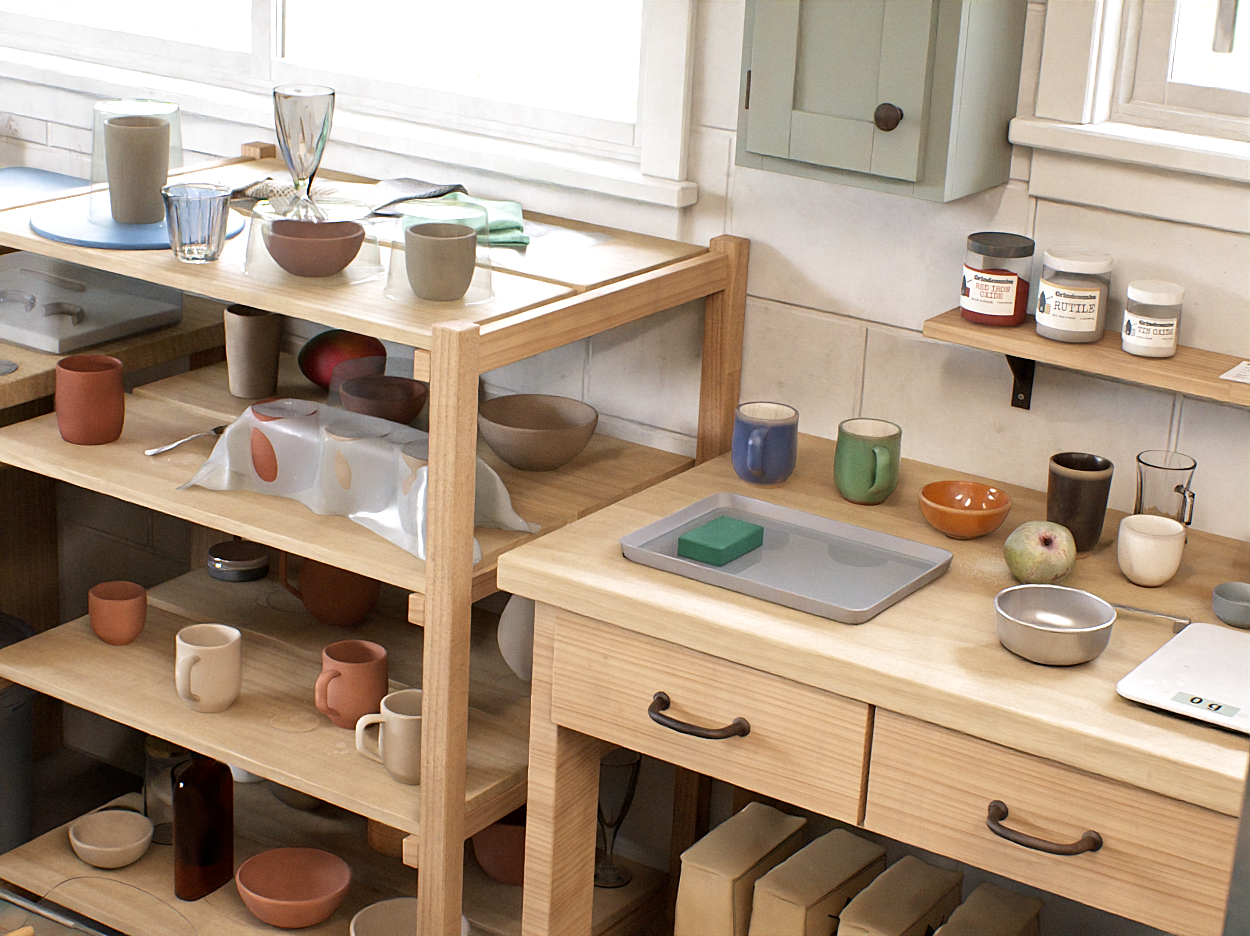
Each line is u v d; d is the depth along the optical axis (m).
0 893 2.591
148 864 3.148
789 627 2.335
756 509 2.625
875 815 2.300
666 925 3.208
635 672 2.426
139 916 3.019
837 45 2.575
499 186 3.100
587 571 2.451
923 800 2.264
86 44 3.593
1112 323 2.673
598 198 3.015
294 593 3.167
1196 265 2.600
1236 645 2.303
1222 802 2.075
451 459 2.486
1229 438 2.628
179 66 3.451
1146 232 2.623
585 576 2.437
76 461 2.875
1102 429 2.712
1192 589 2.492
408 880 3.144
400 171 3.188
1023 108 2.670
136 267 2.693
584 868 2.649
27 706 3.392
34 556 3.758
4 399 3.037
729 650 2.339
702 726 2.394
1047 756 2.164
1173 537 2.456
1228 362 2.570
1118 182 2.612
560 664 2.480
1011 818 2.213
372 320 2.515
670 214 2.959
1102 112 2.638
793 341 2.919
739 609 2.373
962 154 2.577
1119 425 2.699
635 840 3.264
